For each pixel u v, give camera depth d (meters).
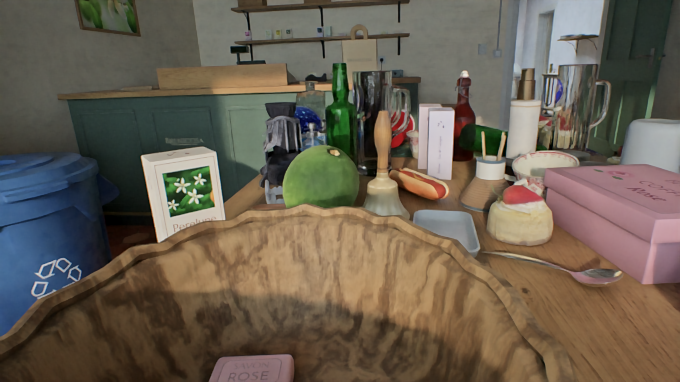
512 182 0.689
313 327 0.324
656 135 0.580
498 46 3.901
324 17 4.012
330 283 0.332
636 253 0.389
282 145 0.754
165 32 3.605
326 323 0.325
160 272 0.276
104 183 1.489
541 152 0.638
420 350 0.270
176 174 0.402
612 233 0.423
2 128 2.068
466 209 0.602
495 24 3.855
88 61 2.672
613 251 0.422
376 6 3.926
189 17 4.042
